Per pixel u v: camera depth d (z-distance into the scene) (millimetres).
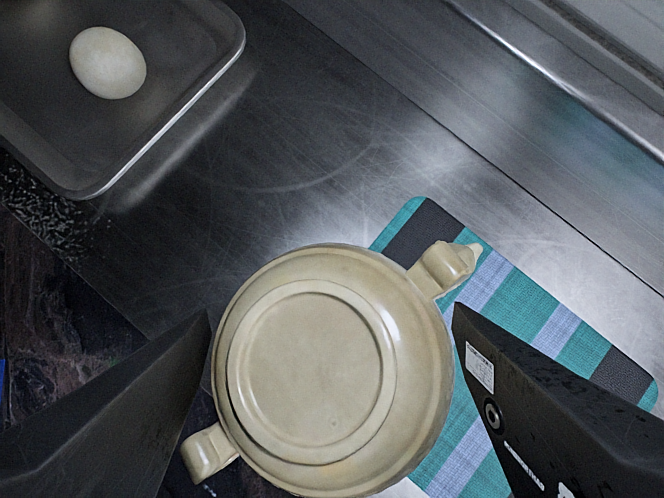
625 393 240
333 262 101
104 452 67
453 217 256
